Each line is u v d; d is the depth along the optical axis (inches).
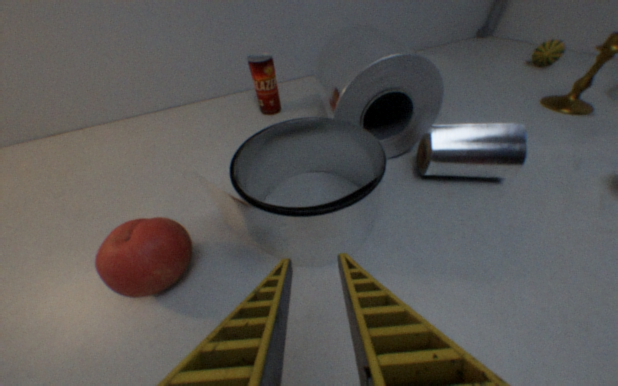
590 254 9.70
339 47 14.01
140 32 18.64
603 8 24.88
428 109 12.67
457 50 30.97
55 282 10.29
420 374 2.15
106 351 8.24
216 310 9.01
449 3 29.40
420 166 13.37
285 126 11.75
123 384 7.54
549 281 9.02
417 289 9.11
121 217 12.87
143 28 18.57
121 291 8.01
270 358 2.36
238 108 22.14
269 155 12.16
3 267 11.01
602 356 7.30
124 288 7.93
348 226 8.28
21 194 14.85
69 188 14.99
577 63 25.03
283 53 24.52
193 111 22.28
